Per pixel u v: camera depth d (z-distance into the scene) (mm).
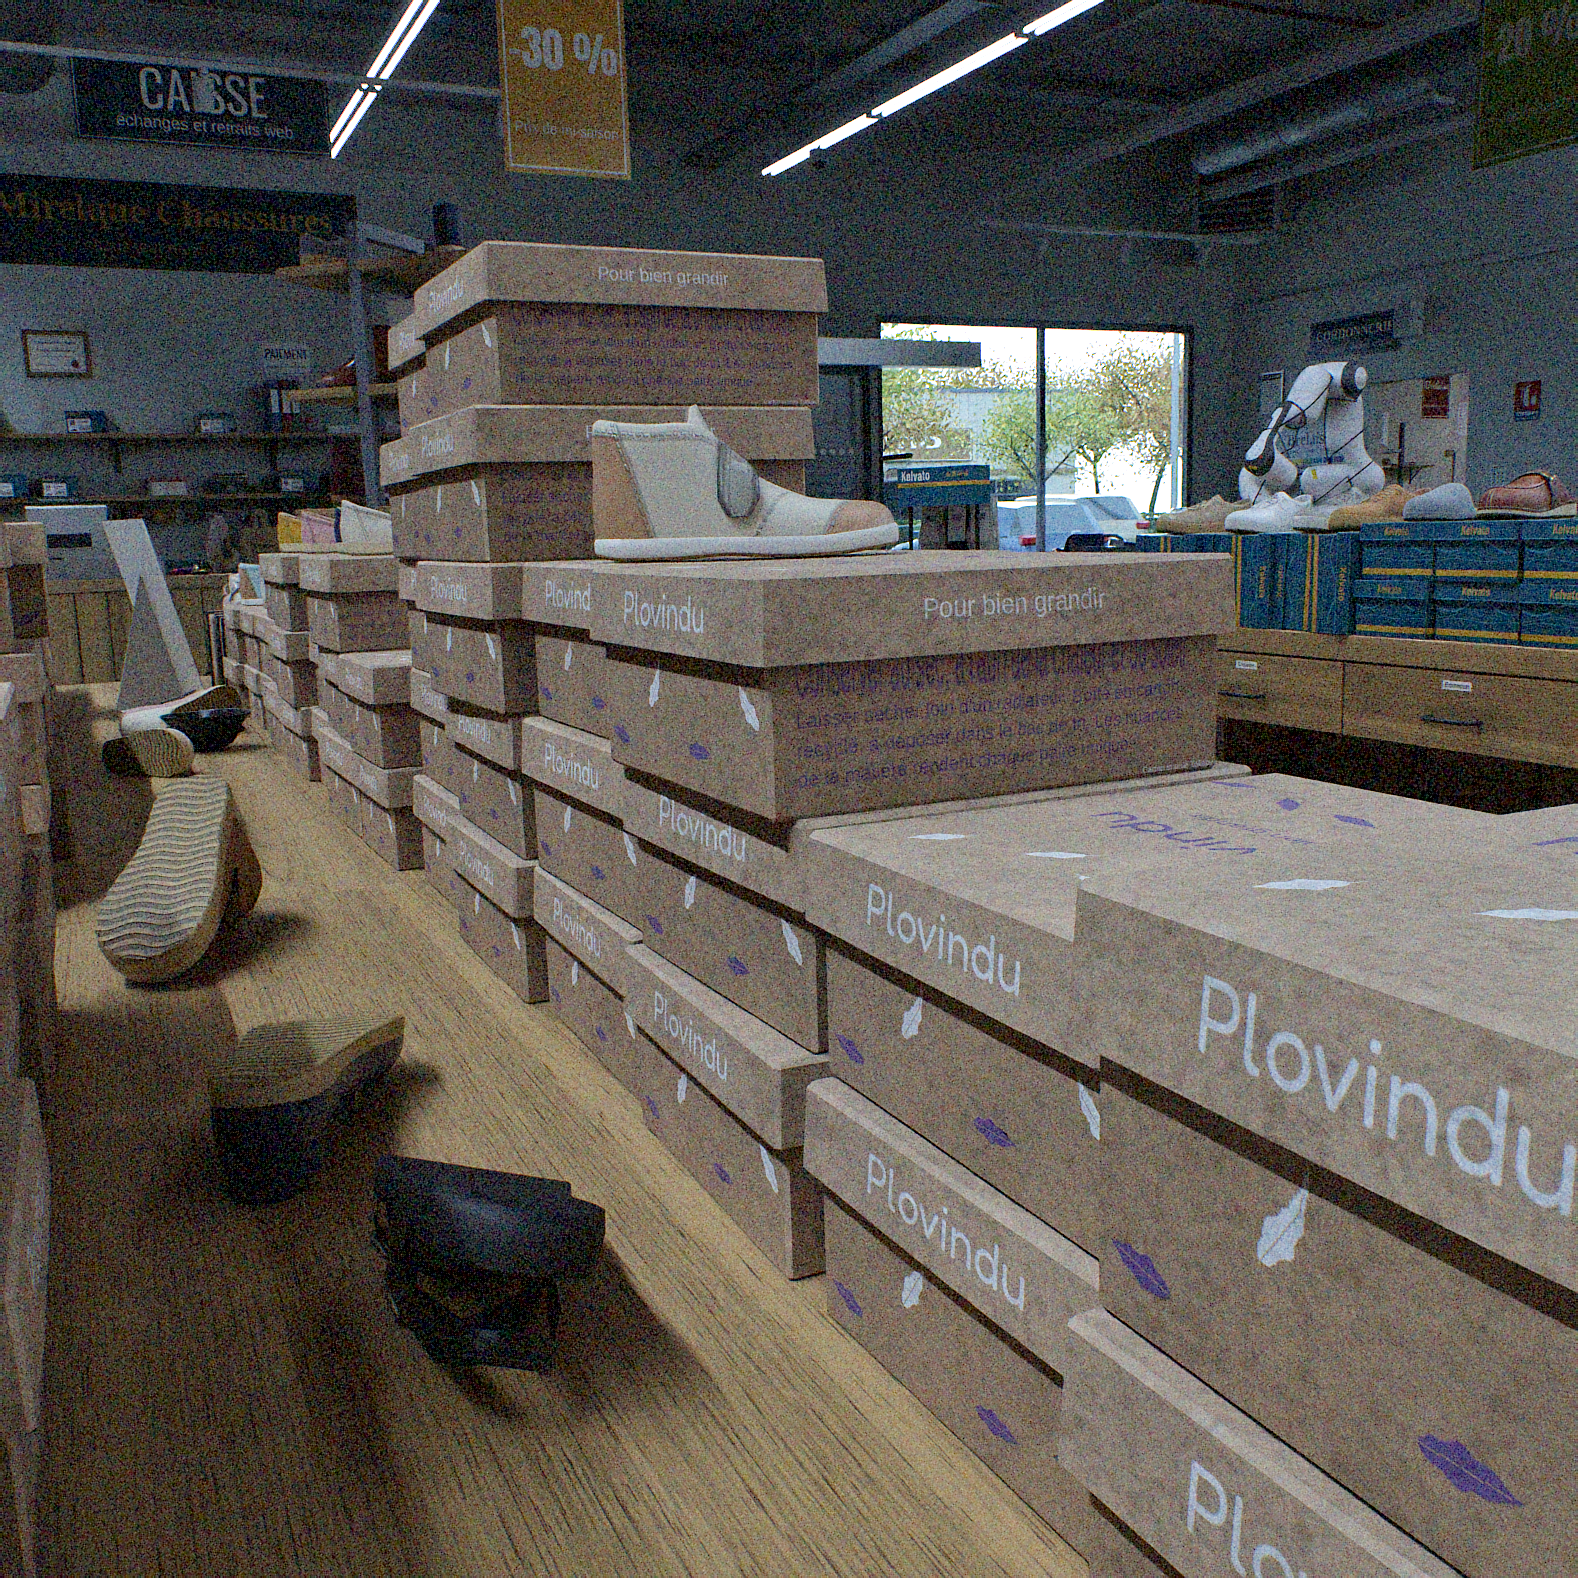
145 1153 670
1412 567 3080
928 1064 442
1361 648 3204
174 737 1734
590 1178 629
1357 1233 254
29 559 1259
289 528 1900
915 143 10752
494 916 910
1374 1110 242
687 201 10307
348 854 1291
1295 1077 258
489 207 9745
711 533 746
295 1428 459
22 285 8680
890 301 11078
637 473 740
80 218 8754
